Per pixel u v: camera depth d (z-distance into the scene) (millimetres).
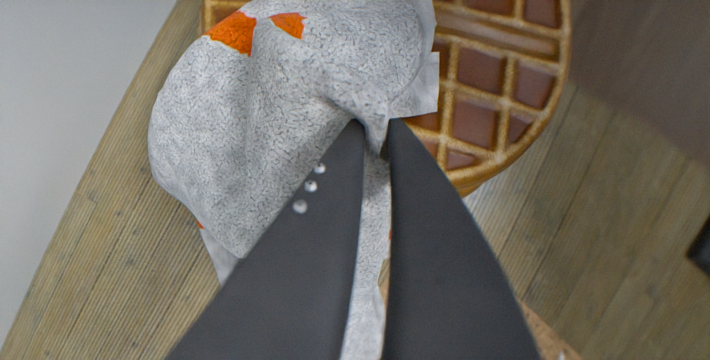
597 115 127
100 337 351
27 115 239
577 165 143
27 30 190
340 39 92
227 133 144
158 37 281
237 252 169
